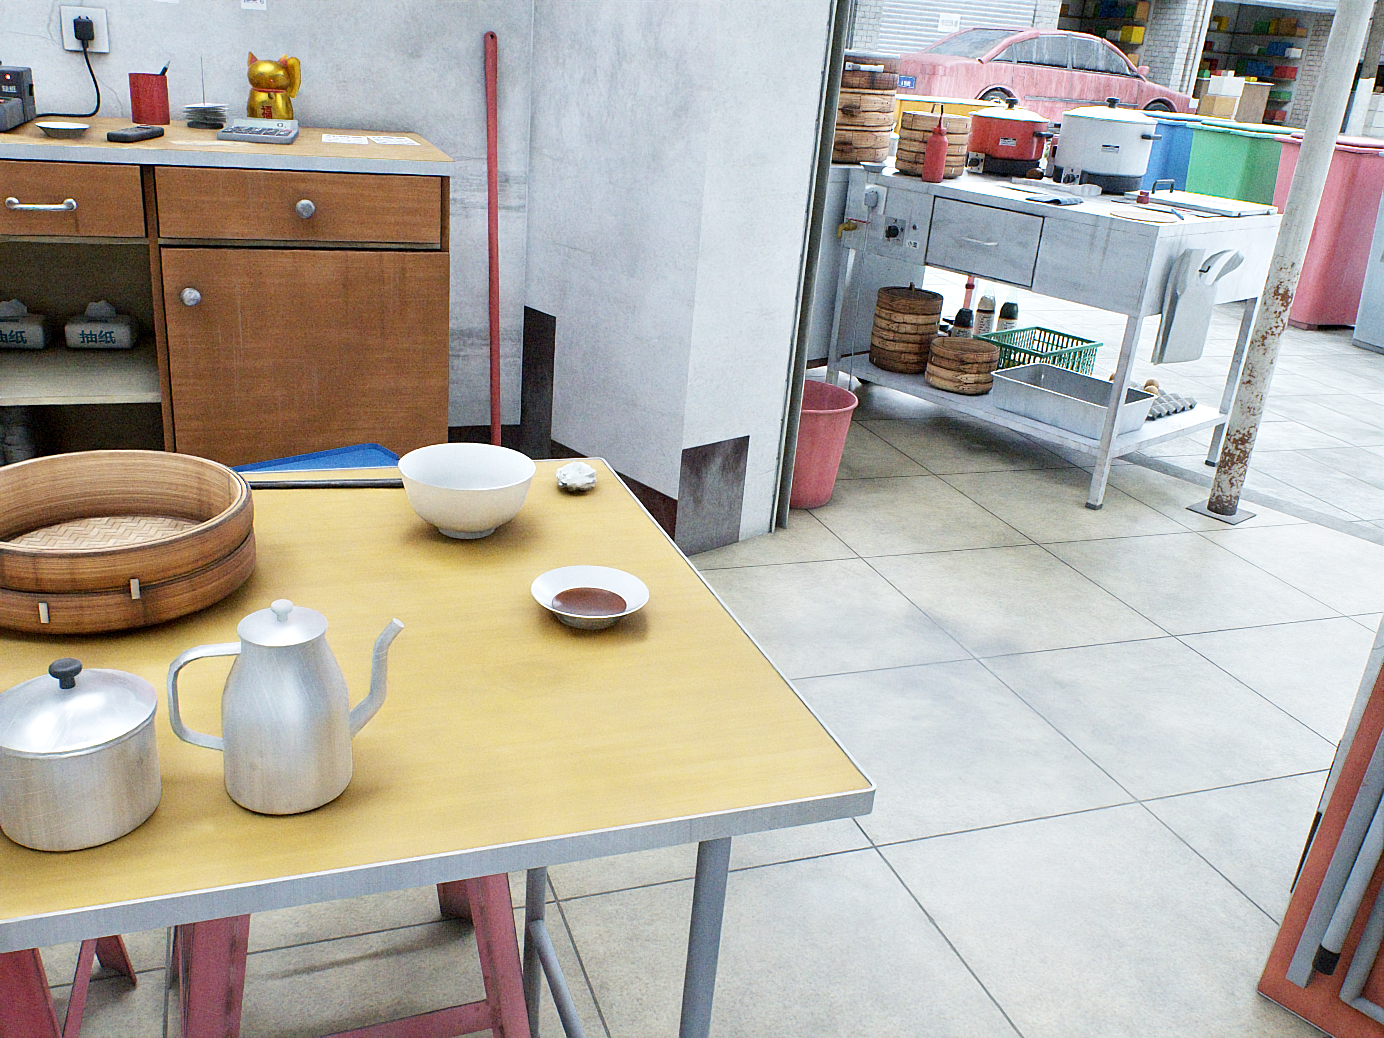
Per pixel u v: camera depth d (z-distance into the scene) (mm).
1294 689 2464
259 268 2300
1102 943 1710
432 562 997
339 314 2382
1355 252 5825
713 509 2833
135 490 991
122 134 2193
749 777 748
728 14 2382
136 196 2183
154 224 2226
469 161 2863
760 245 2653
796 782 747
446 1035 1266
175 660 655
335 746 679
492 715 790
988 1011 1571
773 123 2559
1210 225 3233
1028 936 1710
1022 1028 1548
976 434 3907
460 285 2966
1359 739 1539
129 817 646
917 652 2479
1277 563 3090
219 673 810
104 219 2179
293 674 654
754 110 2511
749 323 2711
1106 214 3180
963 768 2095
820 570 2818
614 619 902
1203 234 3223
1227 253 3355
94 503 984
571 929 1648
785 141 2599
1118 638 2615
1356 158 5593
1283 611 2817
